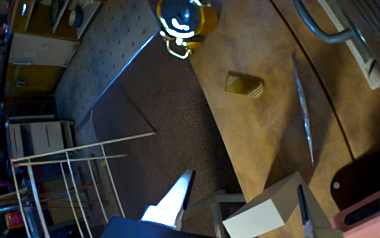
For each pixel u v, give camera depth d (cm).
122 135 194.1
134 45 173.0
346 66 18.7
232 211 126.3
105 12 202.7
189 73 138.3
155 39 156.1
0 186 545.4
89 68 230.5
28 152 243.3
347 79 18.9
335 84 19.8
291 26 22.1
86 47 234.4
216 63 29.5
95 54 219.5
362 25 10.0
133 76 176.7
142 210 185.8
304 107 21.9
